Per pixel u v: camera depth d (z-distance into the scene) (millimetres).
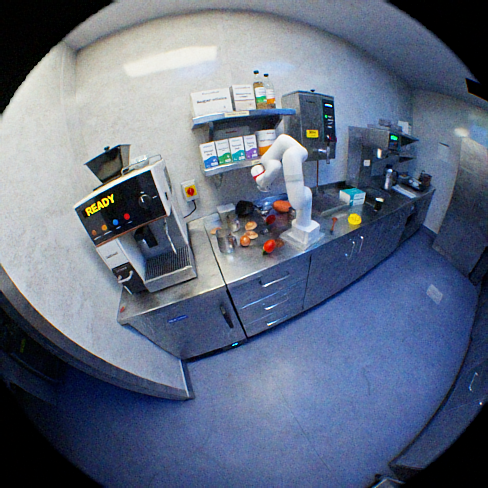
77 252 481
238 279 759
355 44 551
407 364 786
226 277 776
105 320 535
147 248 800
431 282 1299
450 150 965
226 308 887
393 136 817
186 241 880
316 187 1379
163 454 463
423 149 1467
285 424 731
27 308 143
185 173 979
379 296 1418
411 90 984
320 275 1096
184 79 612
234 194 1199
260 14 348
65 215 424
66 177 423
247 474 388
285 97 828
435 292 1178
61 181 388
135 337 715
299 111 800
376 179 1695
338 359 1063
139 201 516
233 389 1007
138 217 557
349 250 1087
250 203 1179
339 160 1361
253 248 919
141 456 373
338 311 1416
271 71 728
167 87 606
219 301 831
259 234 1016
